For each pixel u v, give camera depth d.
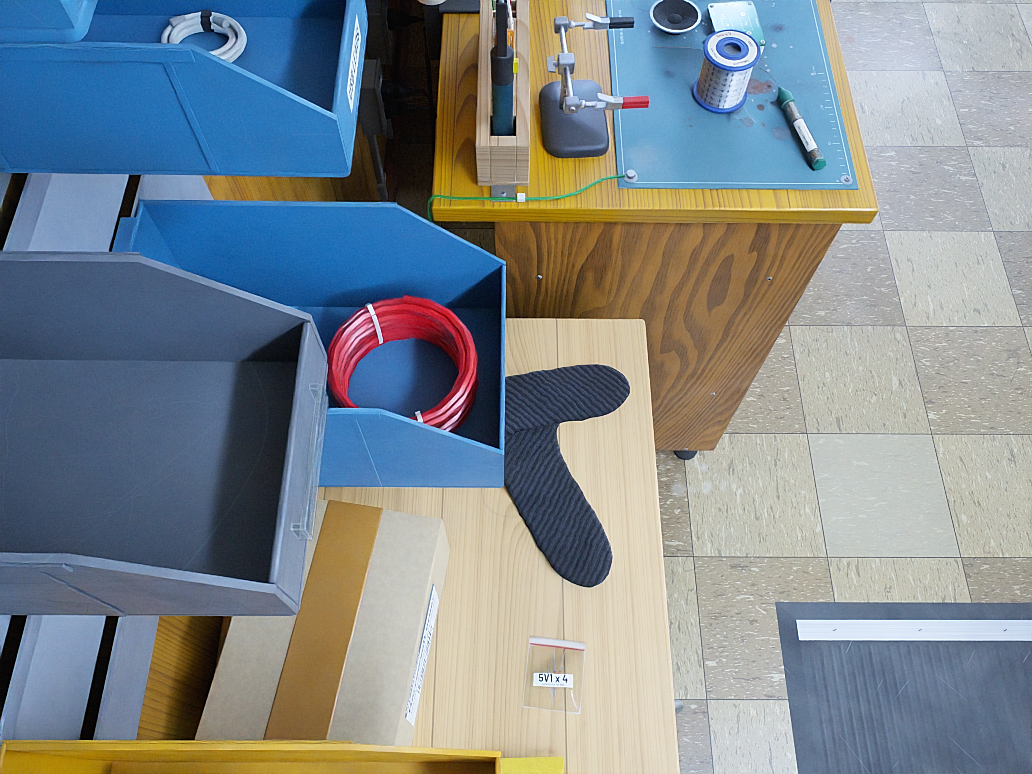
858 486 1.493
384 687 0.641
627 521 0.798
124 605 0.284
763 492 1.486
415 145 1.837
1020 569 1.429
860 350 1.617
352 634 0.657
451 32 0.949
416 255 0.588
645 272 0.962
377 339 0.622
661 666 0.739
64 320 0.313
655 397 1.256
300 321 0.314
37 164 0.382
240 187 0.819
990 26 2.020
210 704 0.634
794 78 0.919
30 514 0.312
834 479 1.499
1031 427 1.547
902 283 1.687
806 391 1.577
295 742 0.398
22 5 0.141
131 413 0.331
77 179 0.484
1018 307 1.664
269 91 0.343
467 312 0.648
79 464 0.321
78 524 0.310
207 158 0.377
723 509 1.472
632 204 0.842
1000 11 2.044
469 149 0.872
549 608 0.761
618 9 0.965
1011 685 1.341
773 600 1.402
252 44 0.423
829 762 1.287
